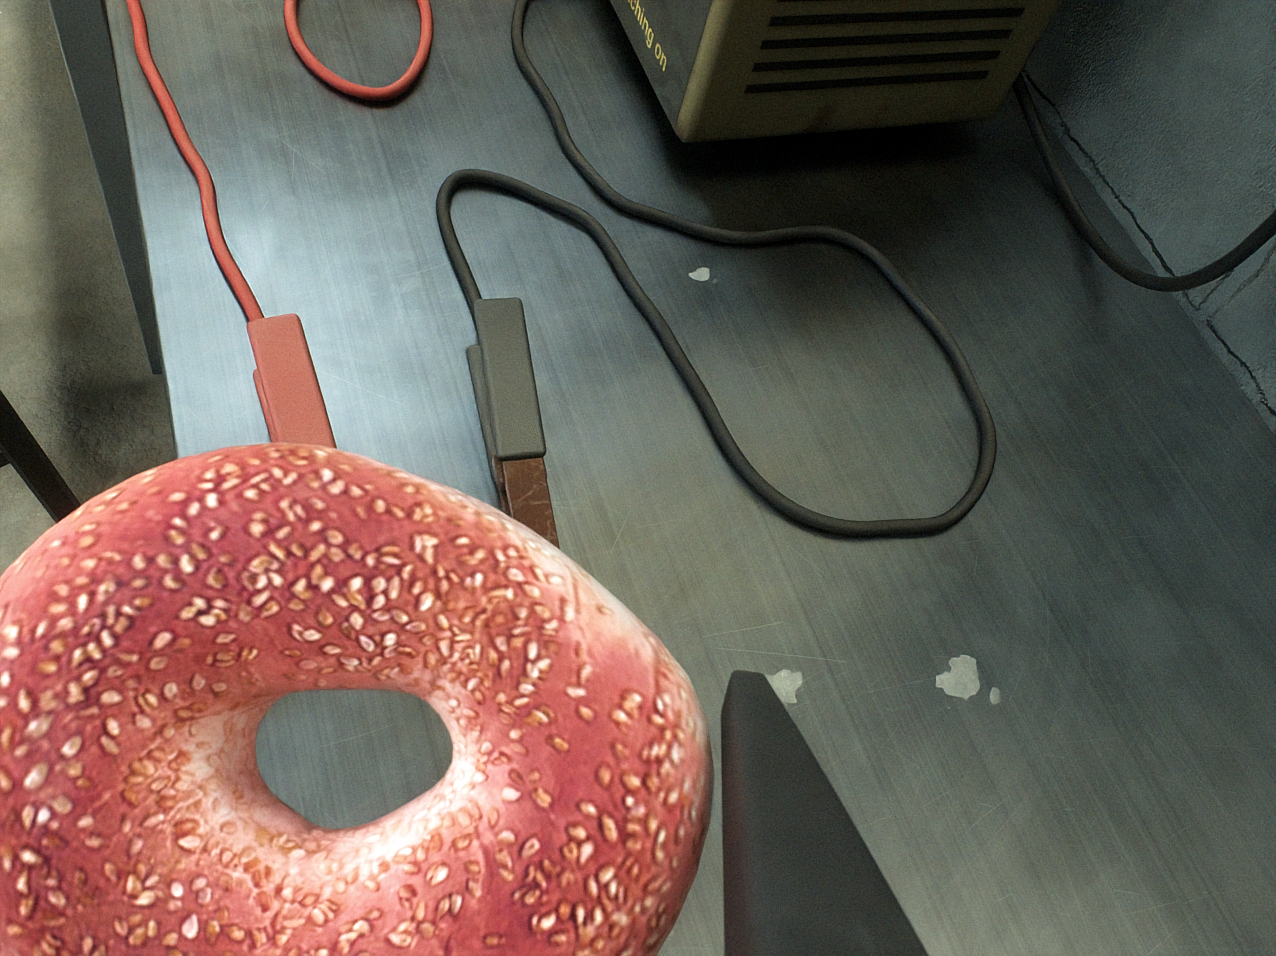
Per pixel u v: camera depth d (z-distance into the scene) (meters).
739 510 0.497
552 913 0.125
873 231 0.619
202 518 0.127
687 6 0.561
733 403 0.530
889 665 0.469
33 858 0.119
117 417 1.349
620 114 0.629
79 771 0.122
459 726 0.133
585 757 0.128
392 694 0.418
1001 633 0.490
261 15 0.611
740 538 0.489
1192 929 0.433
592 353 0.529
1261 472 0.579
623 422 0.510
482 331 0.471
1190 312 0.638
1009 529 0.523
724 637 0.460
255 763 0.140
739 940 0.109
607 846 0.127
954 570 0.503
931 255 0.618
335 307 0.512
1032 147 0.694
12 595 0.126
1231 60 0.585
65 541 0.128
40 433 1.316
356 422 0.480
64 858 0.120
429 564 0.129
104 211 1.517
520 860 0.126
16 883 0.119
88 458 1.312
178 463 0.135
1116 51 0.655
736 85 0.576
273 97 0.578
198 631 0.125
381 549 0.129
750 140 0.640
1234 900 0.443
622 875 0.127
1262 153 0.578
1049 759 0.461
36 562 0.128
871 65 0.597
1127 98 0.654
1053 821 0.446
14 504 1.262
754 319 0.563
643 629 0.140
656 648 0.138
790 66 0.576
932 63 0.612
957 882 0.424
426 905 0.124
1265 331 0.595
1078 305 0.621
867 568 0.494
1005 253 0.632
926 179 0.654
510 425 0.461
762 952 0.102
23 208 1.492
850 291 0.589
